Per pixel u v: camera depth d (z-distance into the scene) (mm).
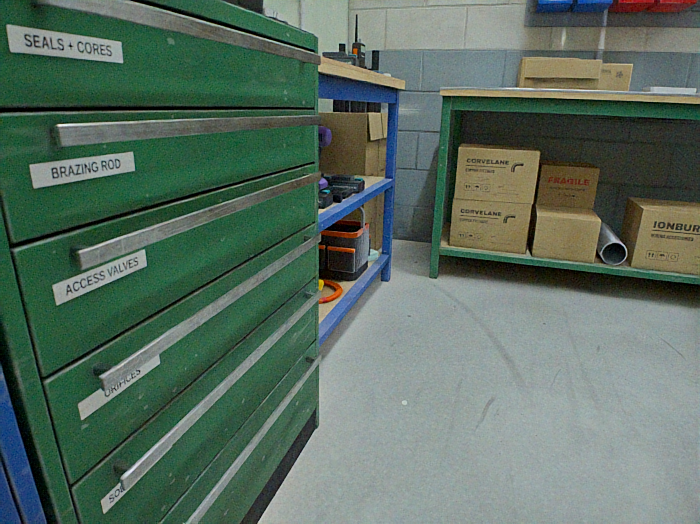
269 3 1763
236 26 632
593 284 2218
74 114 407
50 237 403
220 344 692
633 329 1756
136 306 513
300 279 960
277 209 821
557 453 1106
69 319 428
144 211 510
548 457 1092
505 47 2392
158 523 595
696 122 2213
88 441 465
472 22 2406
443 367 1479
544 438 1158
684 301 2030
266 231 791
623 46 2219
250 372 795
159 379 565
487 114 2520
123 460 518
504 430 1187
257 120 660
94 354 463
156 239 490
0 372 367
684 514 924
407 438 1155
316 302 1067
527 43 2353
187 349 614
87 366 455
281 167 816
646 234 1922
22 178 368
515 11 2326
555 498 972
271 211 800
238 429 782
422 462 1075
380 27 2562
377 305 1937
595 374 1448
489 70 2450
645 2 1931
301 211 923
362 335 1679
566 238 2028
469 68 2479
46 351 408
